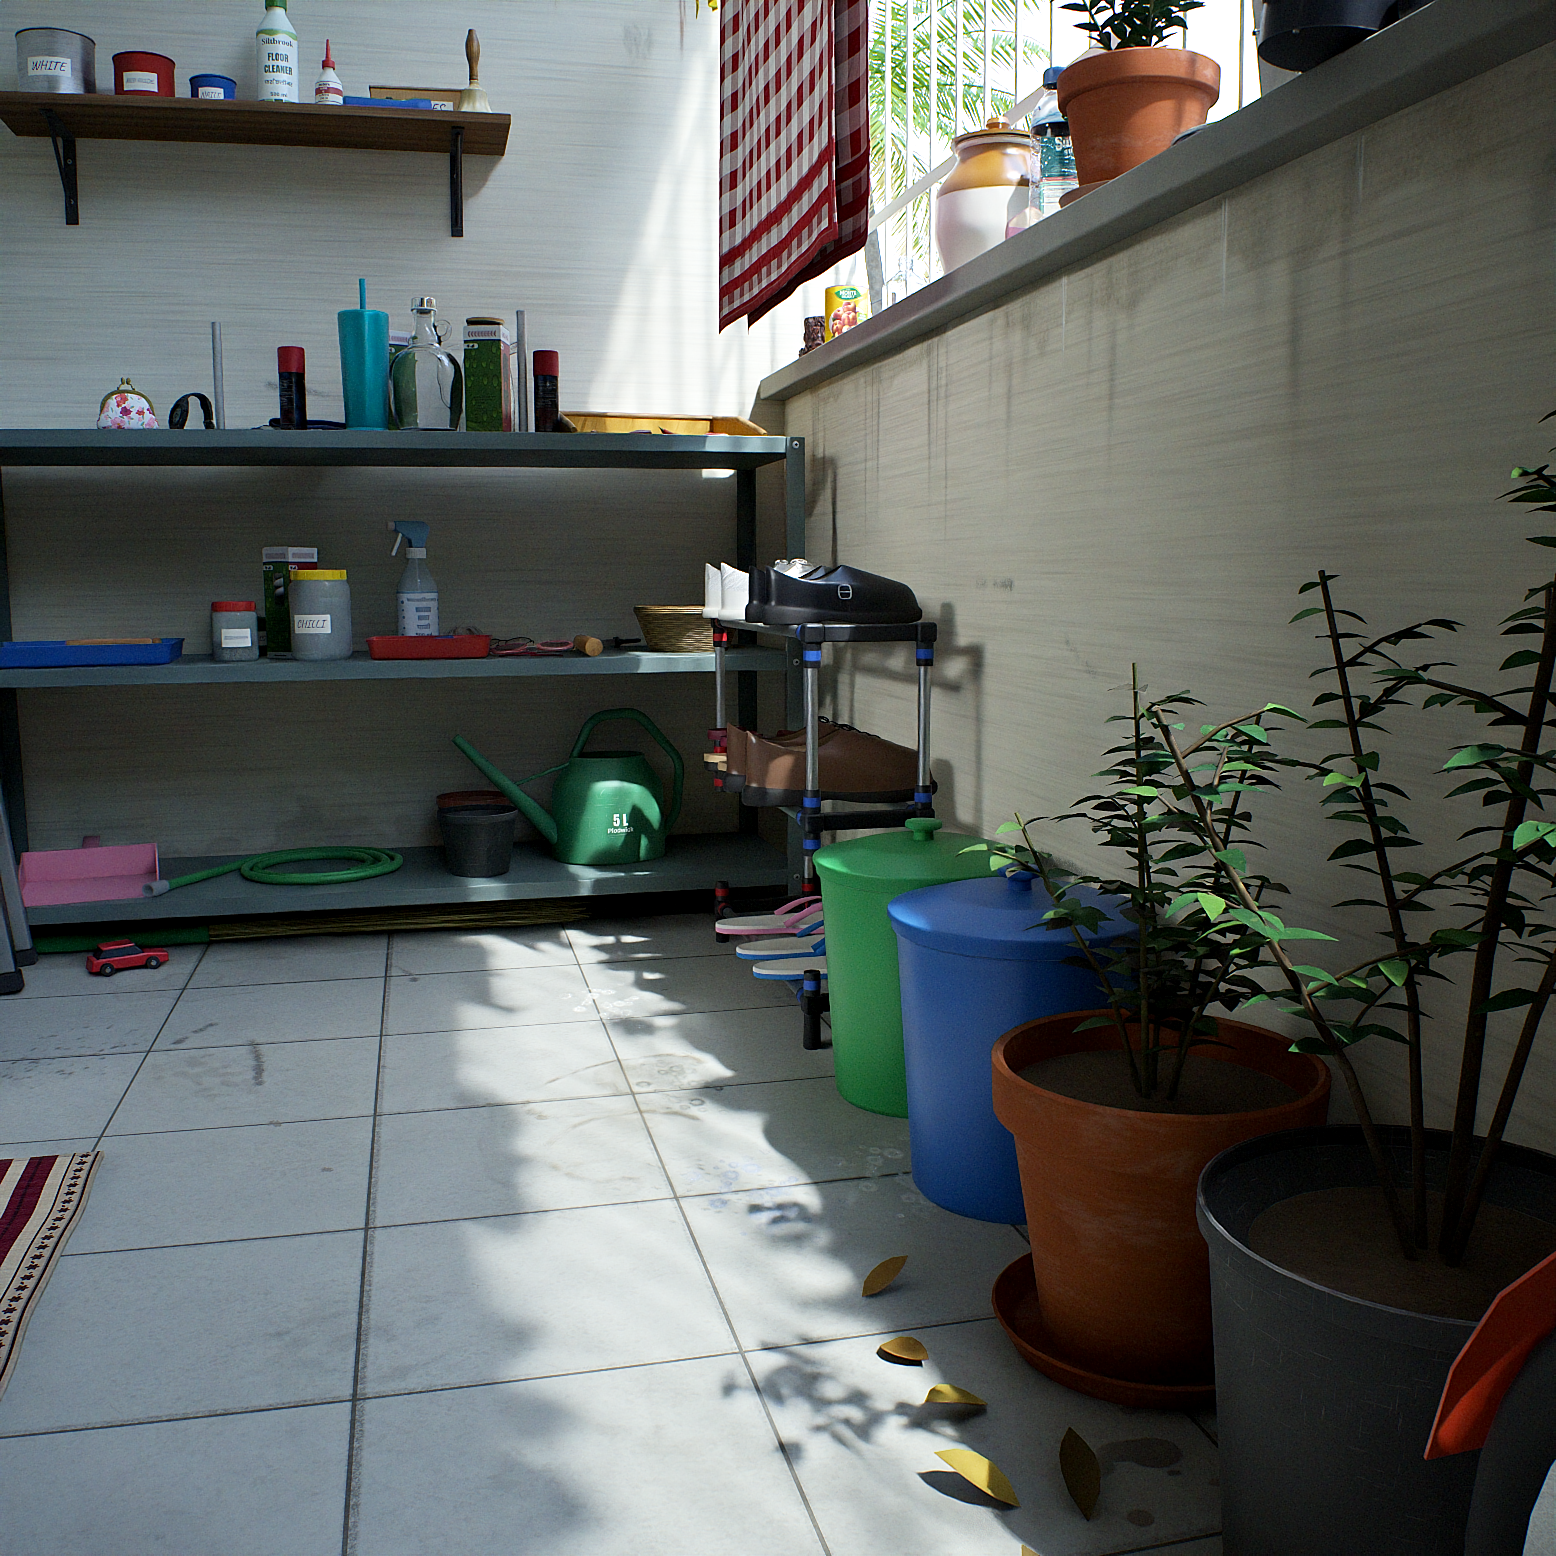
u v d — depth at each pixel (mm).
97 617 2591
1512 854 783
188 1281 1242
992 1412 1046
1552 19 852
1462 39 901
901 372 2151
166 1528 908
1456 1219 812
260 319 2586
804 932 2125
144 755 2644
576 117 2668
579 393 2742
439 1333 1160
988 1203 1356
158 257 2529
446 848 2489
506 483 2734
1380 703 912
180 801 2671
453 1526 917
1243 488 1270
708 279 2770
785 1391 1077
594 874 2500
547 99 2651
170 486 2589
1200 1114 1080
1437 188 1004
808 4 1795
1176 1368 1065
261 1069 1792
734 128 2230
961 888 1423
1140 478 1453
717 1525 919
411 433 2285
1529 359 928
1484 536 978
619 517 2794
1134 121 1471
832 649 2574
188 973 2230
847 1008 1644
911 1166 1495
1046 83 1652
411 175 2613
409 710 2750
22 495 2531
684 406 2794
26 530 2540
